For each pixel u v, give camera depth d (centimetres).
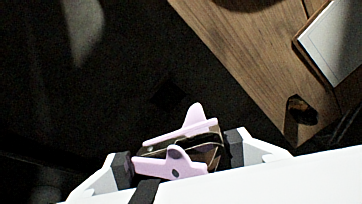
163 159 13.0
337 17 34.4
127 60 111.8
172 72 124.5
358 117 226.5
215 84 139.9
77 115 124.0
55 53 99.1
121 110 131.0
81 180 128.4
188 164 10.9
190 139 15.0
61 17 90.8
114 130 139.5
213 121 14.5
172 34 110.0
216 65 130.5
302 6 31.9
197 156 11.9
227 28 30.6
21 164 107.2
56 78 106.7
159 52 114.2
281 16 31.9
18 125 117.0
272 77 39.6
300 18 33.1
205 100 146.3
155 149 14.3
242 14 29.9
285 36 34.5
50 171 116.2
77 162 148.1
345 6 33.5
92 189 10.2
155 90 129.0
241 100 157.0
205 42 31.0
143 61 114.8
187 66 124.9
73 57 102.7
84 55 103.6
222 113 159.9
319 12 33.1
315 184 6.9
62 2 87.5
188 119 14.8
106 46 104.0
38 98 110.5
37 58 98.2
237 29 31.2
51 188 122.9
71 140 134.3
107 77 114.5
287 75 40.4
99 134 137.9
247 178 7.7
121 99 126.0
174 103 140.0
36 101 111.3
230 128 174.3
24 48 94.1
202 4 27.4
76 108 120.9
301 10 32.3
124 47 107.0
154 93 130.2
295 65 39.4
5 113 110.5
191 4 27.0
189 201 7.3
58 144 133.3
